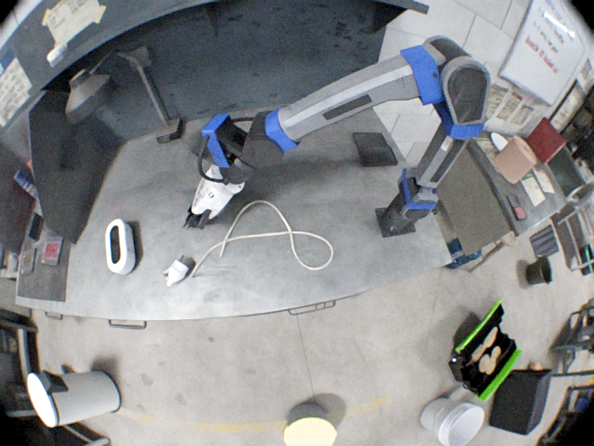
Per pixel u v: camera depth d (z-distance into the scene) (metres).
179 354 1.071
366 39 0.514
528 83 0.571
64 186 0.429
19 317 0.826
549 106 0.678
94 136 0.575
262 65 0.568
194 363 1.054
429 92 0.178
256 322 1.202
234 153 0.317
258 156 0.303
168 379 0.978
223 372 1.043
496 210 0.802
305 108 0.244
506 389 0.695
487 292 1.231
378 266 0.467
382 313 1.223
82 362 0.887
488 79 0.127
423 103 0.192
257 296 0.436
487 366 0.790
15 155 0.370
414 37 0.510
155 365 1.011
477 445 0.557
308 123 0.253
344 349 1.127
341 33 0.494
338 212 0.529
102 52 0.329
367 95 0.204
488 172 0.808
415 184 0.386
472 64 0.121
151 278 0.441
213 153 0.308
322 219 0.520
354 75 0.213
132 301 0.411
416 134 1.012
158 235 0.493
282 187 0.560
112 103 0.501
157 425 0.781
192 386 0.977
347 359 1.096
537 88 0.578
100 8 0.202
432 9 0.389
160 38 0.386
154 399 0.886
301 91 0.688
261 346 1.134
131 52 0.366
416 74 0.165
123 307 0.401
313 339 1.159
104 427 0.628
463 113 0.174
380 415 0.895
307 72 0.619
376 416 0.894
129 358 1.002
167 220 0.513
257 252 0.481
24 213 0.467
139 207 0.530
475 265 1.343
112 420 0.696
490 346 0.989
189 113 0.664
